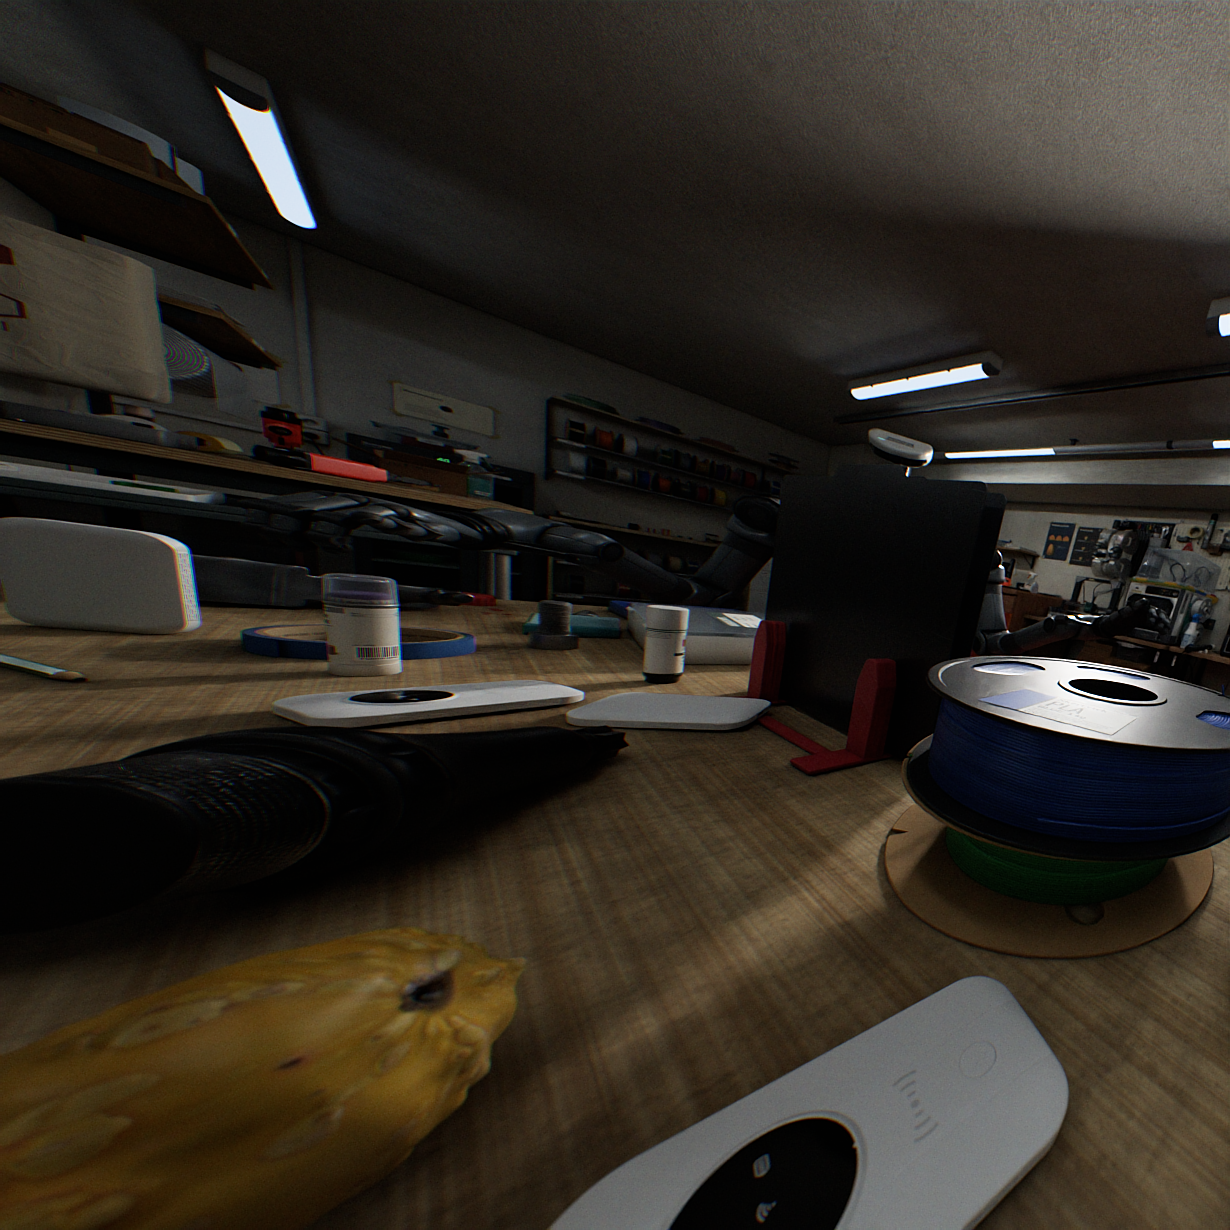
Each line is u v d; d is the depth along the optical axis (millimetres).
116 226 1024
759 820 226
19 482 680
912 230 1291
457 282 2160
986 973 161
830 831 228
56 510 1852
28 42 1210
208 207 864
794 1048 126
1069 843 166
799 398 2903
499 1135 98
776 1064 121
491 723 272
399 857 164
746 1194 89
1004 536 3955
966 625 315
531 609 572
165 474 910
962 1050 124
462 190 1483
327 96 1204
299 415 2146
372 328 2230
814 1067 115
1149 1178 111
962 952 169
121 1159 58
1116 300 1424
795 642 384
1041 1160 111
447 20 948
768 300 1804
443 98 1142
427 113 1198
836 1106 107
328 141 1372
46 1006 105
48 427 804
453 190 1491
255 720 231
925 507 295
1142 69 807
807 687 378
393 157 1389
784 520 384
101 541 285
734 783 255
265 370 2069
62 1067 61
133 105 1374
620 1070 113
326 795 137
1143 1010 158
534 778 202
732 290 1780
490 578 1226
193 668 271
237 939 127
